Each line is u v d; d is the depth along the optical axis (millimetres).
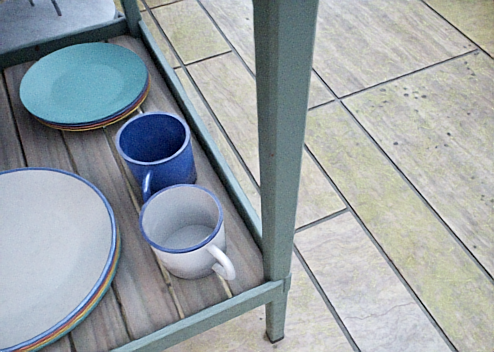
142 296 445
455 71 985
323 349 654
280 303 496
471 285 705
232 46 1053
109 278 433
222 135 891
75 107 568
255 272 458
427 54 1018
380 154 857
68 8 729
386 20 1092
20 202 485
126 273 459
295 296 700
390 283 709
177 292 446
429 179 822
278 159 249
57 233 464
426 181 819
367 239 754
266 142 243
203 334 669
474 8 1113
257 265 462
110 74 604
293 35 178
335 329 670
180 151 441
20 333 397
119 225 491
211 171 531
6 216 477
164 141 511
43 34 696
